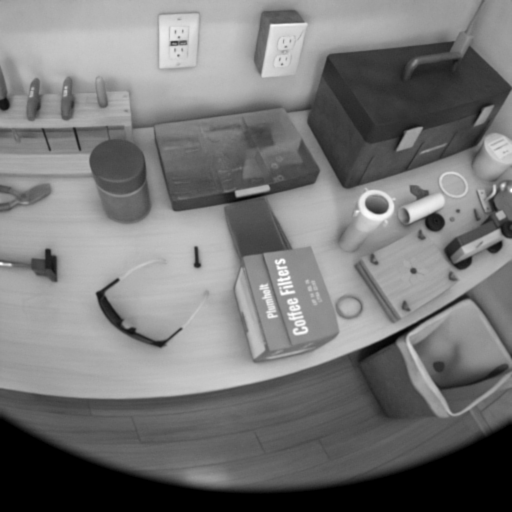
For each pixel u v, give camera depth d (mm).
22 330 315
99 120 573
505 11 839
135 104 731
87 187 593
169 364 342
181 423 630
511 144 711
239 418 682
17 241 452
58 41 610
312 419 686
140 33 655
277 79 812
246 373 346
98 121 574
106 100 591
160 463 445
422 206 608
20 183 555
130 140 615
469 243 510
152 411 654
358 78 697
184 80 738
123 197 506
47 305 372
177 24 663
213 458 503
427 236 551
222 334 403
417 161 721
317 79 852
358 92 662
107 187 490
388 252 524
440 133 689
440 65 769
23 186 552
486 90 706
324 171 718
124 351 344
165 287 460
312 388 815
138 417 616
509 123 813
